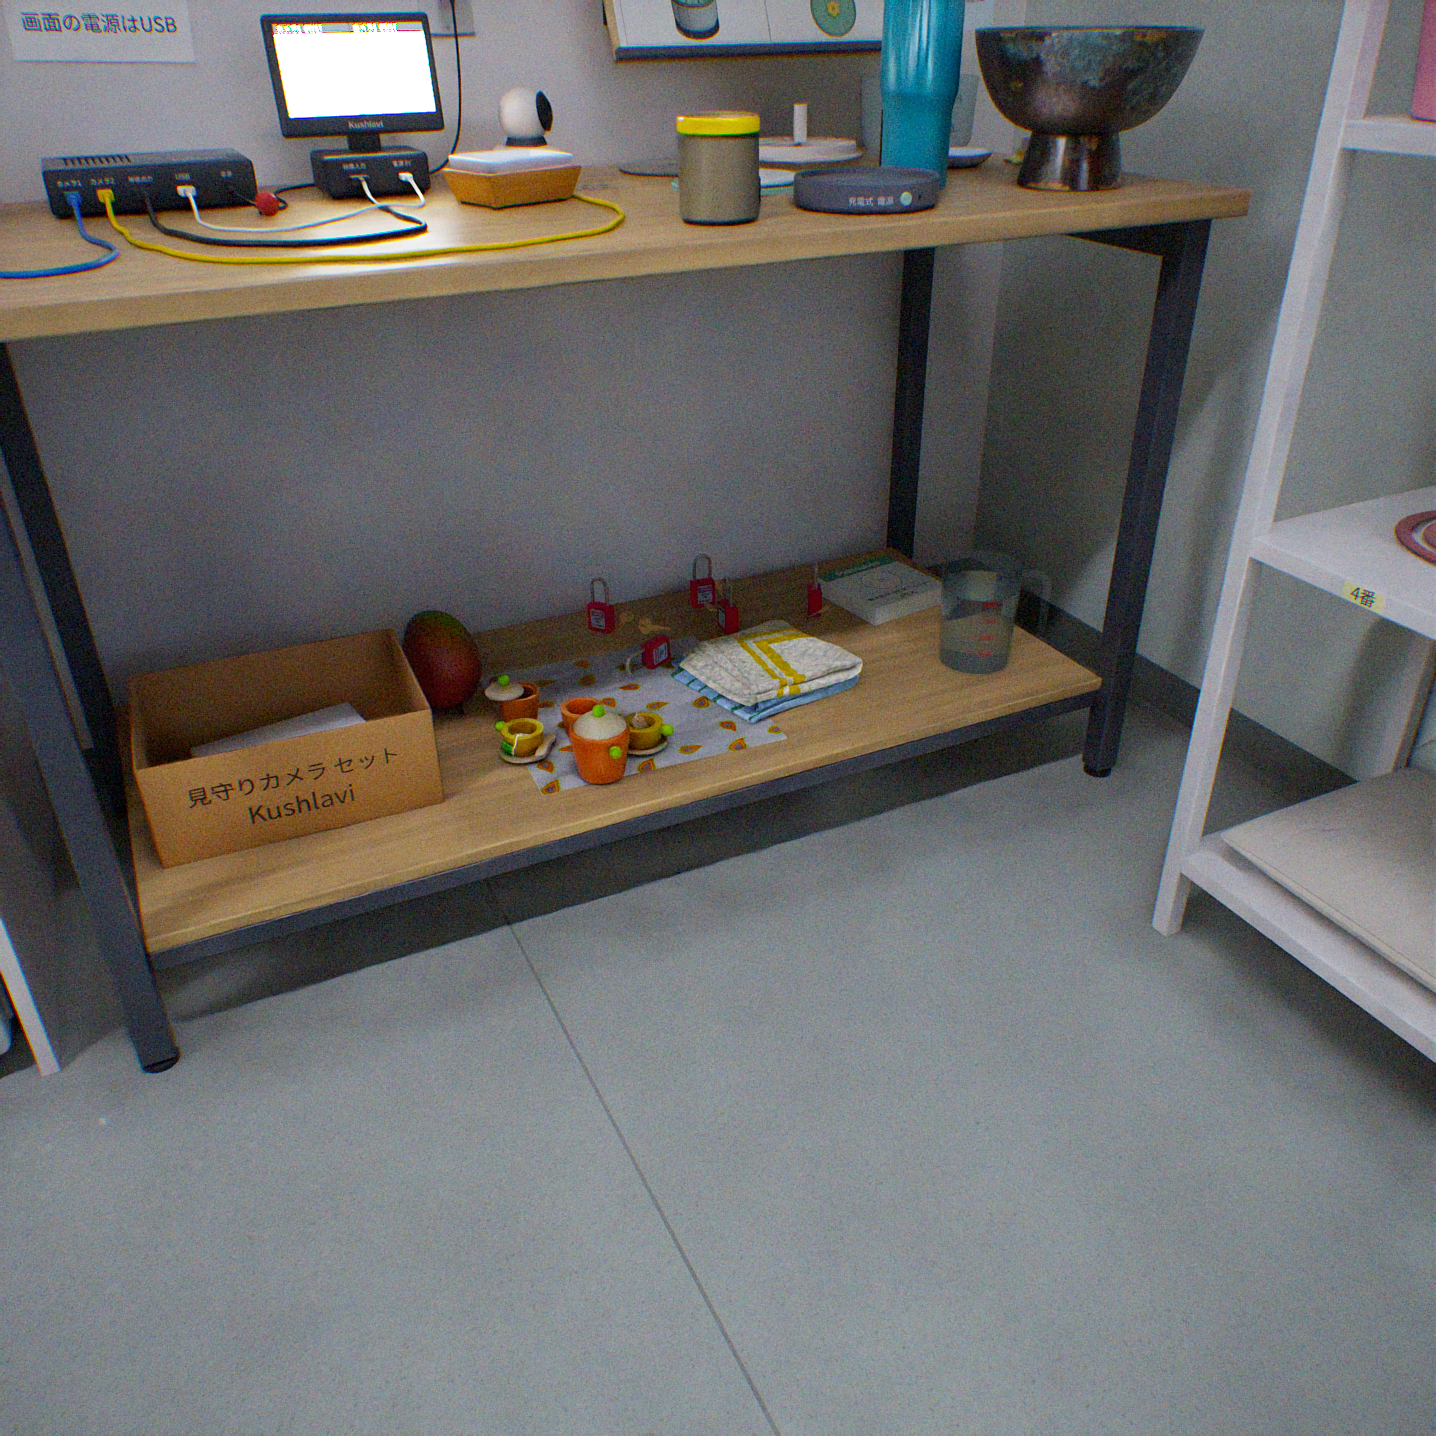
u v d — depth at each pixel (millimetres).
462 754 1591
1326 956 1300
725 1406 1013
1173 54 1314
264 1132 1264
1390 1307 1083
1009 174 1565
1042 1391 1021
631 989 1442
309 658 1589
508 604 1958
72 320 963
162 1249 1146
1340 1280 1106
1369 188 1454
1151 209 1367
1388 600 1127
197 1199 1194
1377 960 1294
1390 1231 1150
